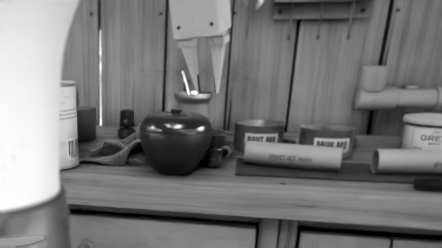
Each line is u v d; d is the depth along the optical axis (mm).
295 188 851
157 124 881
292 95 1371
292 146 956
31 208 297
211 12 838
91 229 953
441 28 1253
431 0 1240
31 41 270
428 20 1254
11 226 287
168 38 1393
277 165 972
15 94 274
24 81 275
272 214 849
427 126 1032
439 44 1264
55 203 313
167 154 891
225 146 1059
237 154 1113
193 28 861
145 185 881
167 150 886
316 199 826
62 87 913
